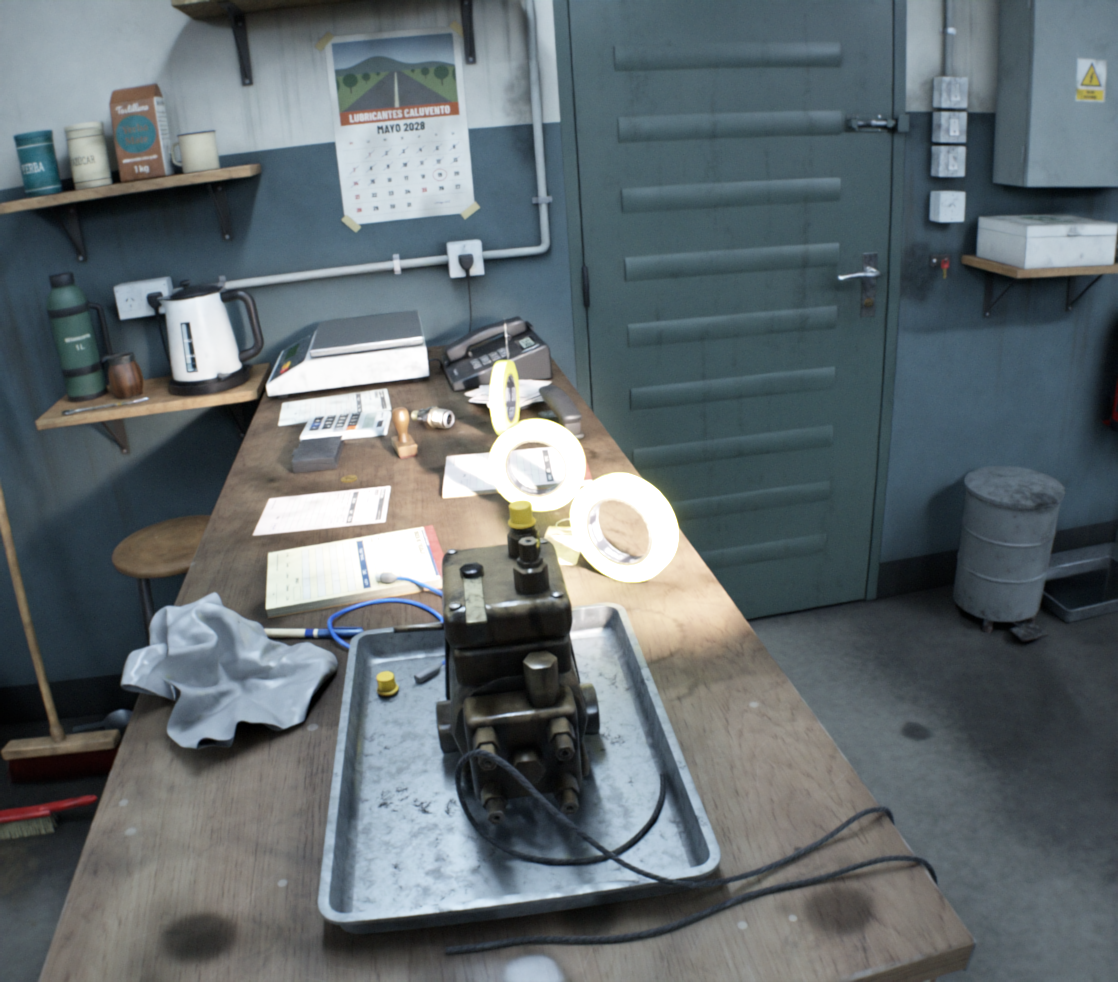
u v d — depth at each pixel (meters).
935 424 2.509
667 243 2.166
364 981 0.529
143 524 2.185
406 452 1.411
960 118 2.127
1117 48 2.013
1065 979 1.410
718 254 2.197
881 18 2.035
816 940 0.538
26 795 2.044
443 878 0.610
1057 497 2.302
